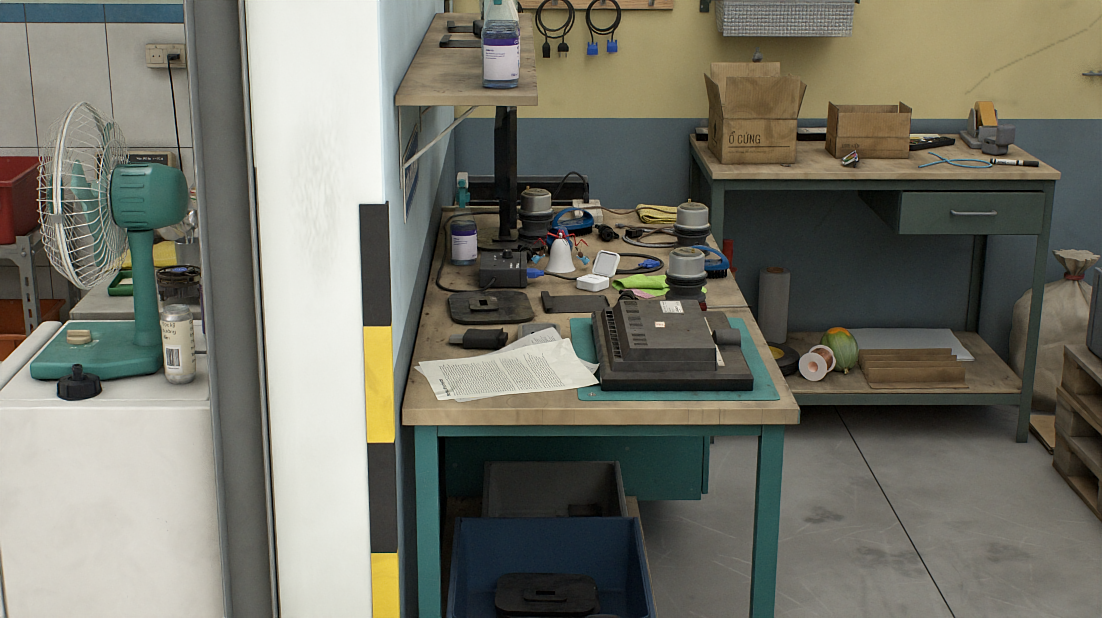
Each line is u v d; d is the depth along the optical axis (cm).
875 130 439.5
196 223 320.2
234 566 250.4
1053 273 496.9
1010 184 427.5
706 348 267.0
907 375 450.9
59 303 482.7
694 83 475.3
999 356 505.4
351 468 242.4
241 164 230.0
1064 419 421.4
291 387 238.0
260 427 243.0
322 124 225.4
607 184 484.6
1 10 463.9
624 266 344.4
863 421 467.9
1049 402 473.9
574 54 471.8
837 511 403.9
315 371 237.3
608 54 472.0
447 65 278.2
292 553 246.8
